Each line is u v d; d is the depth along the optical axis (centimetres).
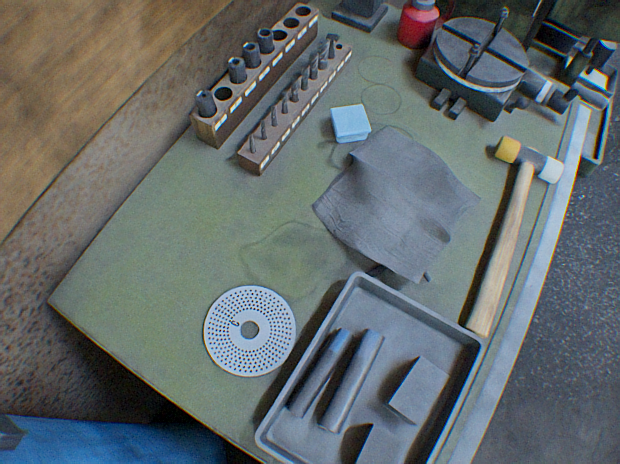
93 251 54.7
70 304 51.5
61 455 37.3
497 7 137.5
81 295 52.0
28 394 59.4
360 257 54.7
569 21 127.0
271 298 51.7
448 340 50.0
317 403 46.9
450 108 65.4
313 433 45.5
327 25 73.4
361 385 45.9
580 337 134.0
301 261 54.4
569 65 153.2
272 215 57.1
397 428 45.7
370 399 47.1
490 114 63.0
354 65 69.1
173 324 50.7
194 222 56.6
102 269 53.6
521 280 53.9
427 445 44.0
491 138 63.1
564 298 140.1
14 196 38.9
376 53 70.4
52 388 65.3
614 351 131.4
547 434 120.6
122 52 43.0
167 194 58.4
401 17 67.8
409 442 45.0
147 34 44.9
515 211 55.0
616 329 134.8
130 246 55.0
